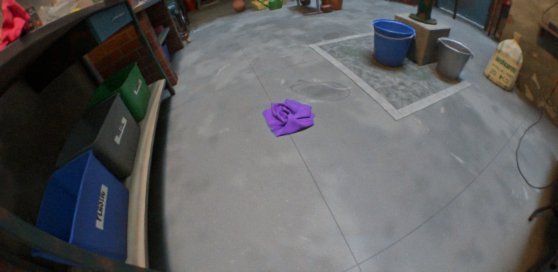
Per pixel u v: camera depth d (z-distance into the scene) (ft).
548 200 1.108
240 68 4.742
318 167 2.577
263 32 6.329
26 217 1.137
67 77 2.568
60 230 1.348
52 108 2.107
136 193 2.119
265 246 2.016
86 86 3.186
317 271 1.744
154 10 5.504
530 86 2.301
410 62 3.890
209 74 4.863
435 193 1.970
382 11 6.828
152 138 2.797
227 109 3.717
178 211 2.454
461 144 2.294
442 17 6.322
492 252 1.225
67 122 2.462
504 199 1.540
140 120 3.149
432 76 3.447
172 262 1.977
